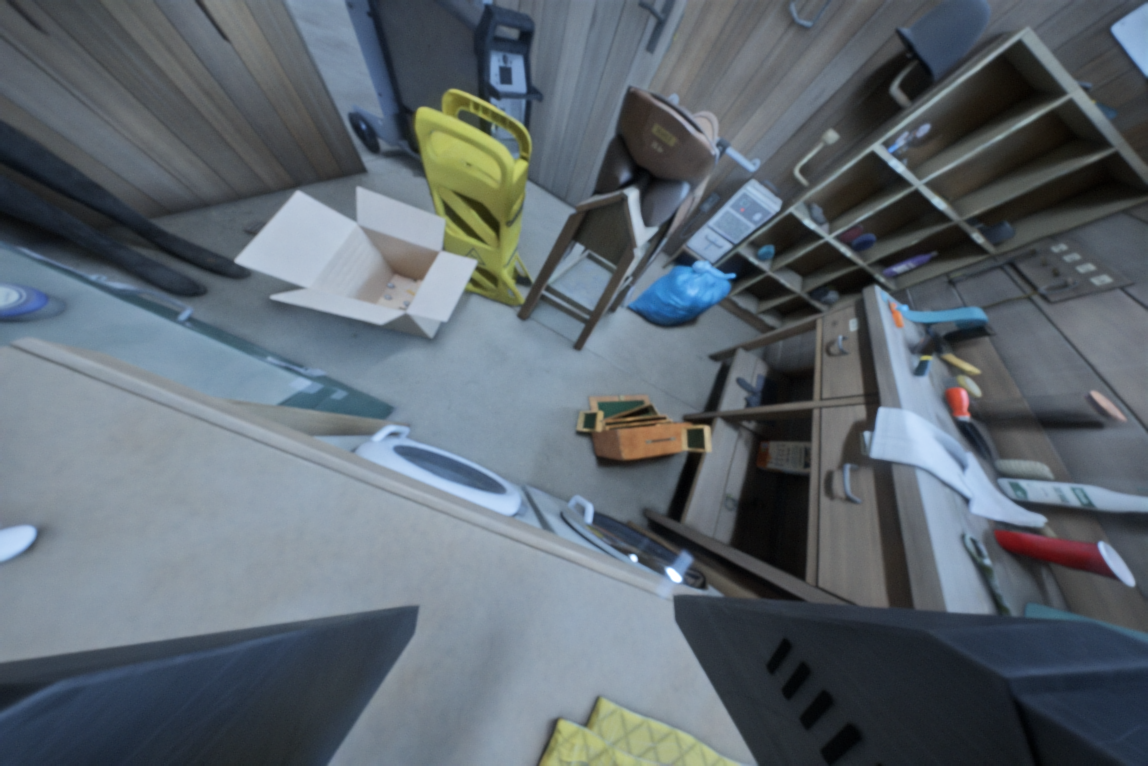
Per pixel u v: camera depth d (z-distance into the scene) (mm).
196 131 877
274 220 705
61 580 144
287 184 1159
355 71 1660
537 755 183
